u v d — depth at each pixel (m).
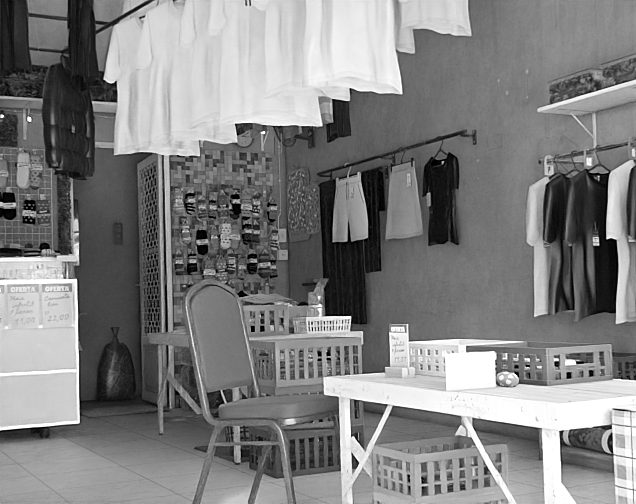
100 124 7.575
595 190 4.492
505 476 3.256
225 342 3.739
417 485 3.086
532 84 5.421
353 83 3.710
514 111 5.564
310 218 7.772
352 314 7.210
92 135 6.116
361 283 7.089
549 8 5.289
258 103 4.108
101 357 8.592
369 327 7.066
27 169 7.176
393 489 3.289
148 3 5.064
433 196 6.104
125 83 4.919
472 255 5.936
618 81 4.459
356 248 7.122
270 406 3.389
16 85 7.005
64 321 6.175
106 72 4.893
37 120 7.344
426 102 6.376
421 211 6.439
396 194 6.519
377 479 3.301
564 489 2.388
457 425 6.077
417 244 6.486
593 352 2.876
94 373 8.697
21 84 7.035
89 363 8.681
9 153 7.232
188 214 7.880
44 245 6.306
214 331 3.700
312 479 4.431
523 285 5.504
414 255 6.520
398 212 6.497
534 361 2.823
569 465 4.589
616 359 4.368
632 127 4.752
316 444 4.579
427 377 3.224
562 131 5.203
